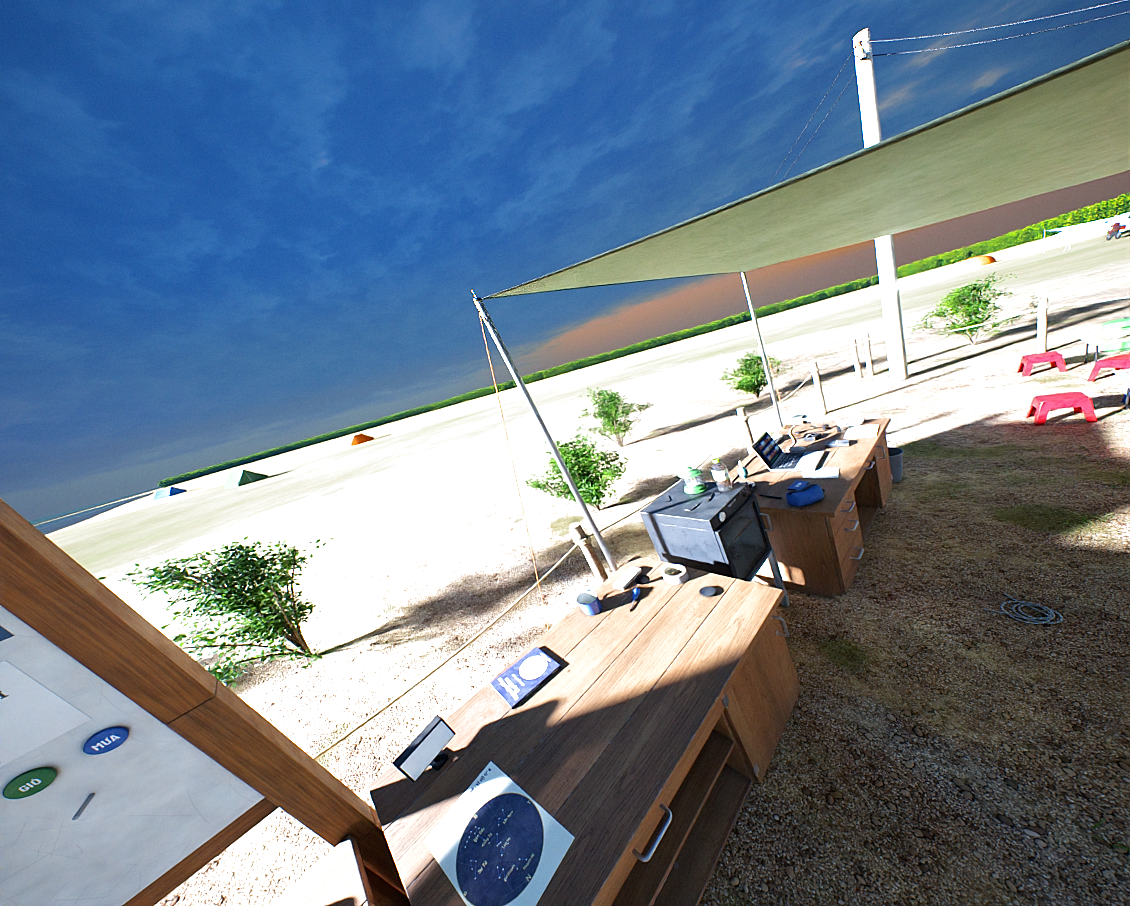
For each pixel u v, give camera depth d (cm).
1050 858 97.7
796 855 111.3
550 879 74.4
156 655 73.0
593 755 95.6
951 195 97.9
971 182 88.4
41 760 64.5
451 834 87.2
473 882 77.4
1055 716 125.8
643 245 95.9
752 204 77.6
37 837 64.1
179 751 75.3
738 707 116.3
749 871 110.8
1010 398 390.1
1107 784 107.5
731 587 141.6
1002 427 333.7
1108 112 60.5
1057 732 121.7
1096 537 191.2
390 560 441.3
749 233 99.4
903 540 229.0
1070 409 330.5
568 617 151.6
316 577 456.1
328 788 91.6
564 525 396.9
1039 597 168.4
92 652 67.9
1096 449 263.2
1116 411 305.2
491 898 74.2
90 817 67.9
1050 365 451.4
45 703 64.7
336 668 265.4
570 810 85.1
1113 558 176.9
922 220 136.9
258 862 152.6
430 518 564.4
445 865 81.6
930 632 166.9
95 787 68.3
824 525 178.7
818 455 231.5
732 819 118.4
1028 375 437.4
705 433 591.8
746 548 193.6
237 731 80.7
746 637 117.5
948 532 224.7
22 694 63.2
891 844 108.0
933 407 426.4
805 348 1282.0
